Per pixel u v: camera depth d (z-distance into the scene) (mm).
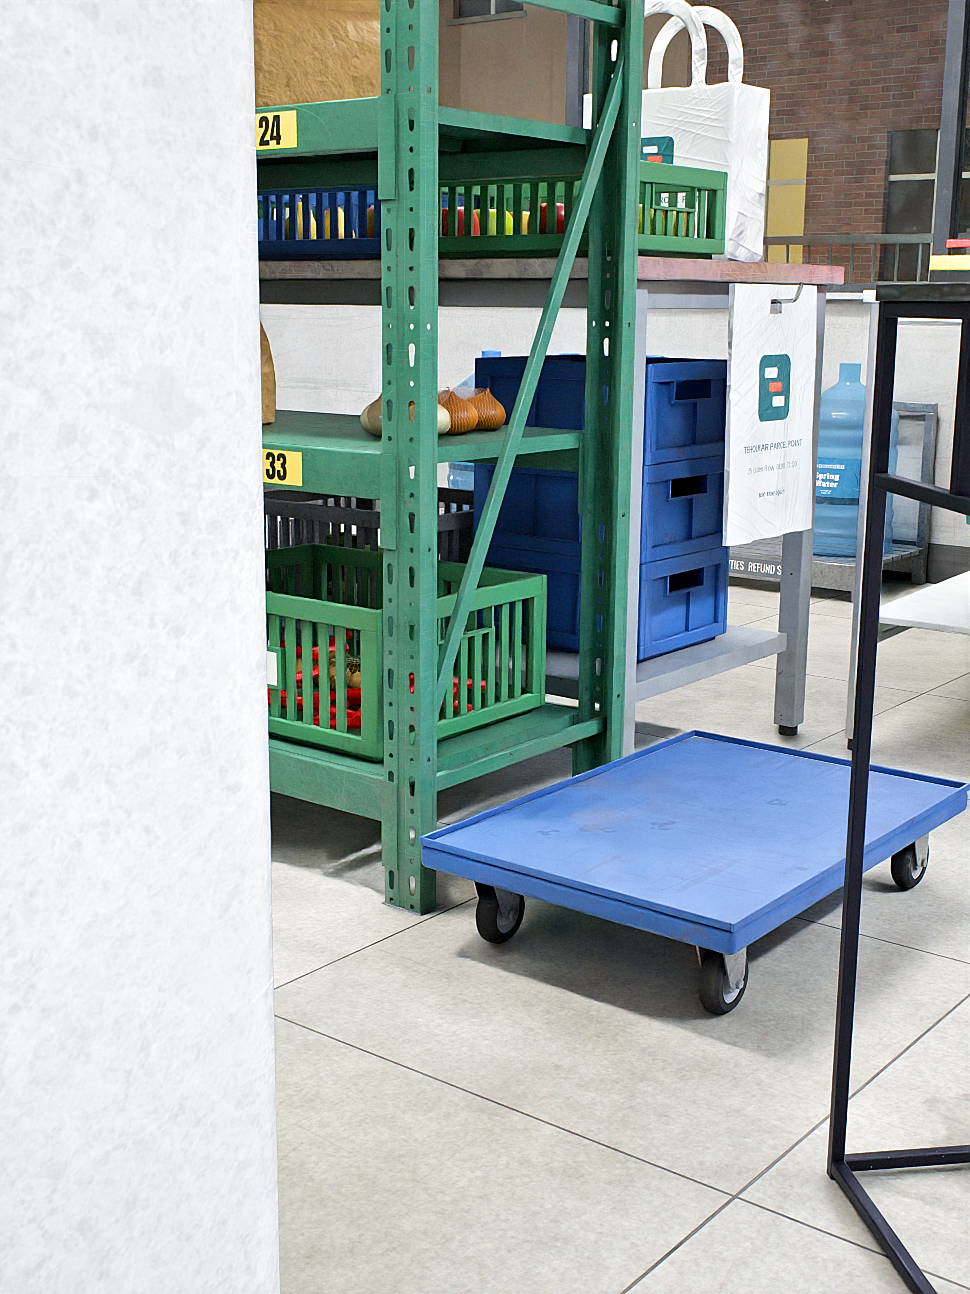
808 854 1796
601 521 2236
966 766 2608
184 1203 513
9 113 407
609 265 2159
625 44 2054
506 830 1868
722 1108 1495
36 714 440
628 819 1911
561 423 2476
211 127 459
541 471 2504
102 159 431
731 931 1575
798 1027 1663
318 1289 1216
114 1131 484
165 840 484
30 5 407
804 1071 1568
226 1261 532
